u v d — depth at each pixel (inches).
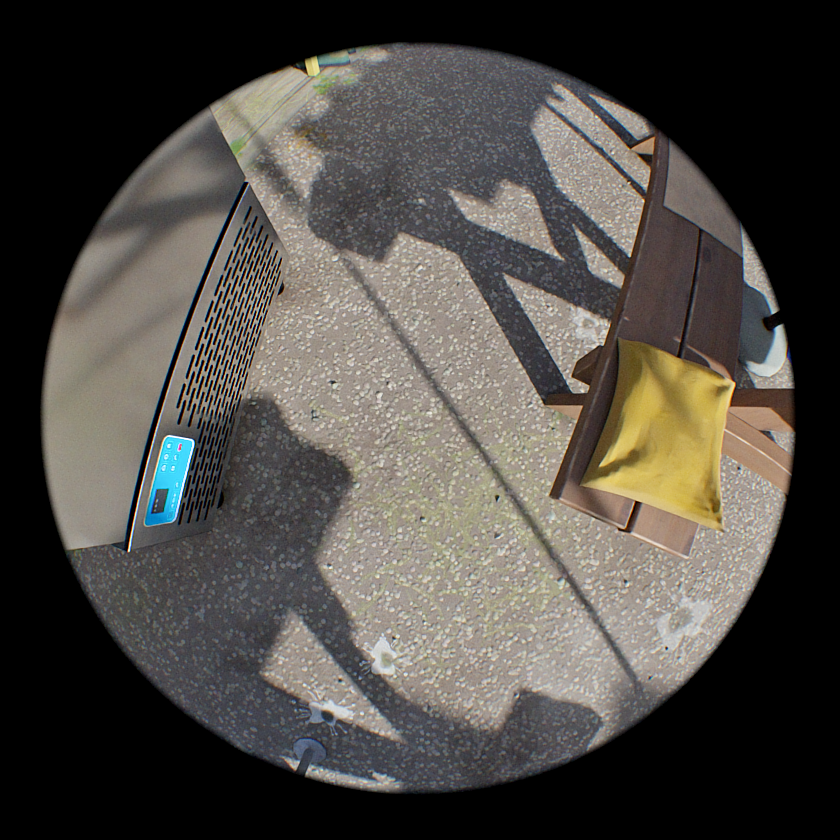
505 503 35.08
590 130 44.86
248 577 33.42
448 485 35.34
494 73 47.16
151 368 20.26
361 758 30.05
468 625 32.88
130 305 17.45
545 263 40.13
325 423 36.36
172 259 19.83
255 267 31.13
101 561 33.16
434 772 29.78
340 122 44.22
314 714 30.95
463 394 37.09
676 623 32.76
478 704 31.38
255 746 29.84
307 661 32.00
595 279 39.87
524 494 35.26
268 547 34.01
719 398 17.43
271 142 43.53
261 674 31.61
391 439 36.13
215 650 31.92
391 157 42.90
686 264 21.13
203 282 23.70
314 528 34.43
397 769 29.83
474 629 32.81
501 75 47.09
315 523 34.52
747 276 40.86
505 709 31.27
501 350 38.04
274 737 30.24
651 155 43.22
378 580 33.60
